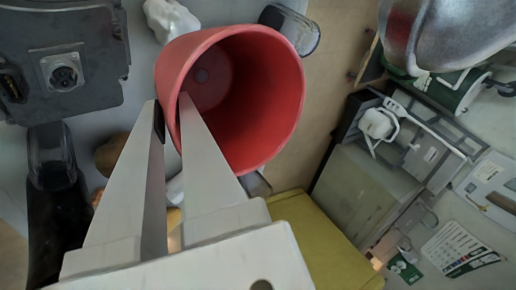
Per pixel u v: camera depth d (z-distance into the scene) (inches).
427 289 112.83
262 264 2.62
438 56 6.14
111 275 2.74
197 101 10.07
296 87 7.98
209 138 5.19
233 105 10.27
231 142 9.09
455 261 99.20
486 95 78.47
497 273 90.52
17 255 55.84
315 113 89.69
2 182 15.33
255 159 8.45
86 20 8.55
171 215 25.13
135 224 3.88
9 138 14.01
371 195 97.60
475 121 82.84
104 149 16.59
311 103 84.37
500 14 5.23
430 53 6.20
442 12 5.44
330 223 111.26
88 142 17.31
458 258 97.96
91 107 10.64
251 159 8.46
